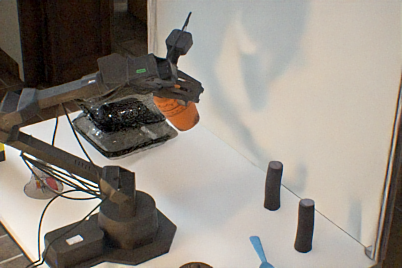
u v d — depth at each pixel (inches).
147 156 86.28
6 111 66.45
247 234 75.45
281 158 81.20
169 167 84.59
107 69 66.53
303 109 76.16
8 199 79.35
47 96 66.94
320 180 76.99
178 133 90.33
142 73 65.89
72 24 154.40
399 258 85.94
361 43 67.42
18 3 151.21
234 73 83.90
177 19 90.17
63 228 72.17
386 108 67.10
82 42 157.52
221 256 72.73
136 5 186.98
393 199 69.46
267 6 76.36
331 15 69.48
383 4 64.20
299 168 79.19
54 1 149.52
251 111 83.26
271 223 76.91
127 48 175.03
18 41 157.67
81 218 77.02
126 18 188.48
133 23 186.17
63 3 151.27
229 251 73.33
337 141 73.38
